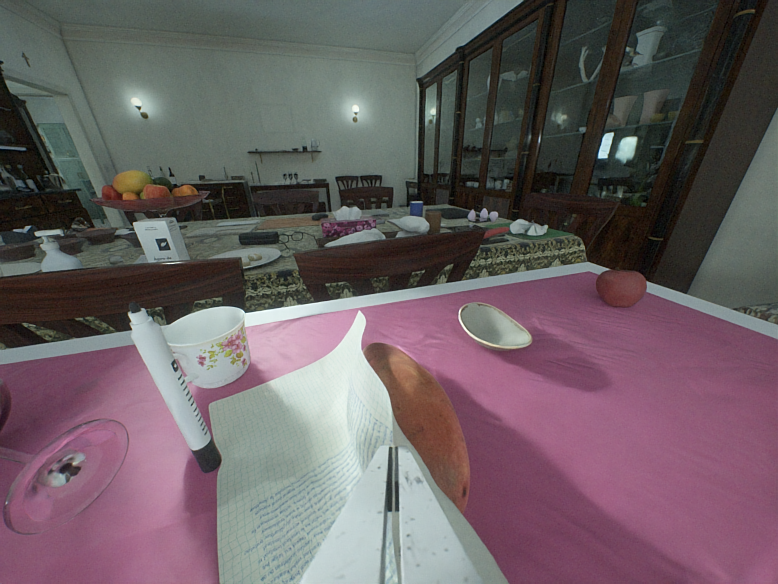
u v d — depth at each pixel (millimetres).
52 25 3501
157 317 753
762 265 1497
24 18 3154
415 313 459
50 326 503
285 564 169
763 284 1504
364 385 184
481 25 3329
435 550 66
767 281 1488
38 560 172
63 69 3637
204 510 198
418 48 4737
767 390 289
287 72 4583
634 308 459
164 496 207
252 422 266
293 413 275
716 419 258
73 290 456
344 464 225
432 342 382
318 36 4218
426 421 170
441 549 66
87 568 168
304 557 172
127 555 174
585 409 273
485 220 1493
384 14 3647
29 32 3199
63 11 3328
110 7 3292
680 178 1400
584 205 1341
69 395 303
